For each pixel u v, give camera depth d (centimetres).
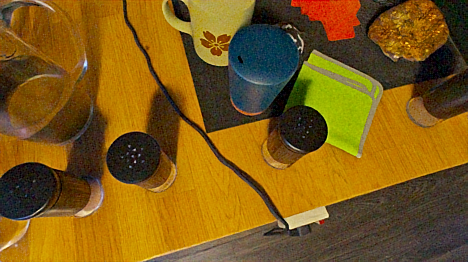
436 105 39.3
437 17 43.1
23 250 35.0
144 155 27.7
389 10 46.2
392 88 45.8
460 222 134.9
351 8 47.5
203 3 33.3
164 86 43.4
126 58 44.5
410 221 133.4
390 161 41.9
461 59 48.2
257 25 31.9
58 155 39.0
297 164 40.8
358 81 45.2
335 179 40.5
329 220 131.0
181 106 42.5
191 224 37.3
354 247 128.0
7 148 38.8
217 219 37.7
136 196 37.9
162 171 31.0
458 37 155.9
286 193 39.4
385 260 127.1
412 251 129.1
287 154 32.4
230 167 39.3
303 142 29.3
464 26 151.6
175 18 43.0
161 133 41.0
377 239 129.8
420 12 44.1
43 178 26.4
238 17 34.1
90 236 36.0
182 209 37.8
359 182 40.6
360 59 46.9
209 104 42.5
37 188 26.1
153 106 42.2
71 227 36.2
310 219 50.8
